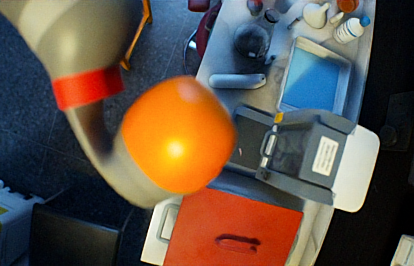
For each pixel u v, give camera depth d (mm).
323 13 667
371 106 625
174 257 532
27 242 1183
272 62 686
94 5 190
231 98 667
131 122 250
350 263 516
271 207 568
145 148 242
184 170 241
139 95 1497
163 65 1519
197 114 229
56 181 1408
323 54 708
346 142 393
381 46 630
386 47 607
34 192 1381
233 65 668
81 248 973
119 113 1477
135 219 1490
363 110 657
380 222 477
